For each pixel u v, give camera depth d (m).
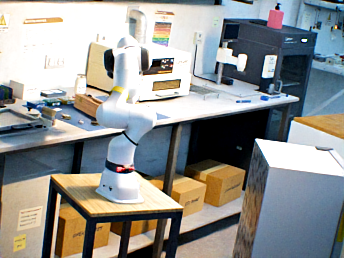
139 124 3.157
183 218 4.756
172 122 4.023
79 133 3.474
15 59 3.971
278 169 3.615
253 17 5.919
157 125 3.981
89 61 4.401
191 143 5.662
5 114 3.470
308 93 7.093
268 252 3.729
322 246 3.732
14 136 3.269
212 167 5.213
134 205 3.146
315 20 6.646
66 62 4.287
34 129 3.371
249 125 5.470
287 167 3.629
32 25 3.997
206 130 5.705
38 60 4.107
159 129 5.333
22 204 3.488
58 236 3.920
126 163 3.198
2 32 3.843
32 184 3.505
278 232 3.702
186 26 5.109
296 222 3.692
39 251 3.674
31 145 3.227
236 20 5.512
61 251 3.917
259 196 3.750
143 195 3.279
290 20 6.416
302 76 5.737
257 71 5.377
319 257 3.748
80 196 3.146
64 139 3.385
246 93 4.928
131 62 3.243
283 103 4.988
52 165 4.553
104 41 4.461
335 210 3.683
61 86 4.310
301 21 6.450
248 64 5.415
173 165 4.201
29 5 3.939
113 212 3.039
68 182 3.287
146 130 3.190
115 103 3.143
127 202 3.142
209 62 5.456
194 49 5.260
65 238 3.904
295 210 3.675
